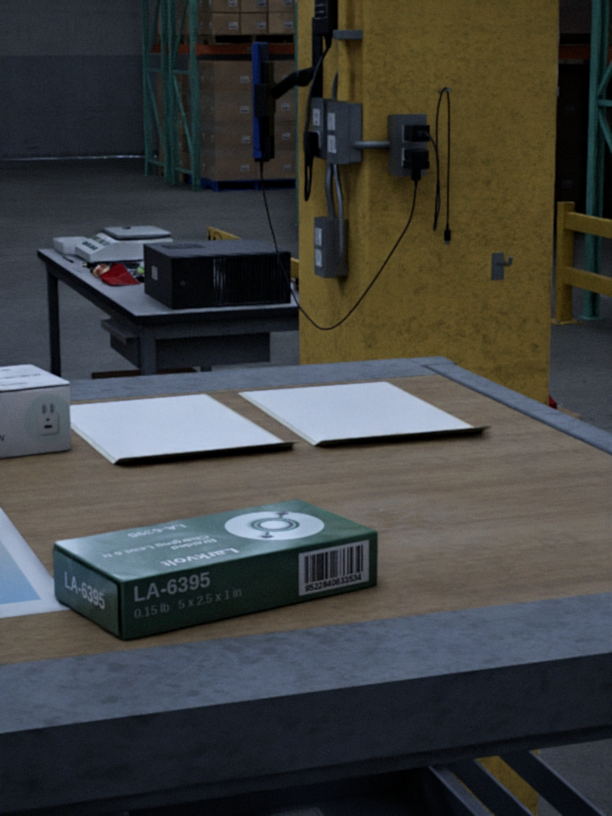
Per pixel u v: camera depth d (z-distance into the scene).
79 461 0.960
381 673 0.639
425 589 0.735
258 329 5.493
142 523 0.837
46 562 0.776
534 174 3.064
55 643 0.672
